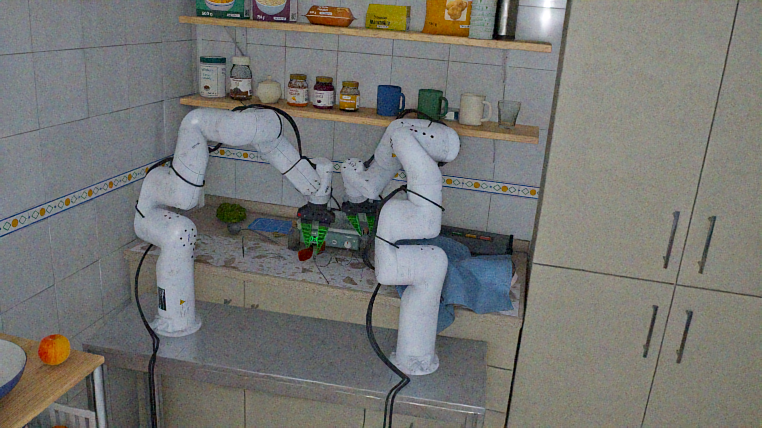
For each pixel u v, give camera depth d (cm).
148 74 210.7
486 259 196.1
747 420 183.7
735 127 162.1
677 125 165.4
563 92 170.0
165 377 220.4
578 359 190.9
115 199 202.8
